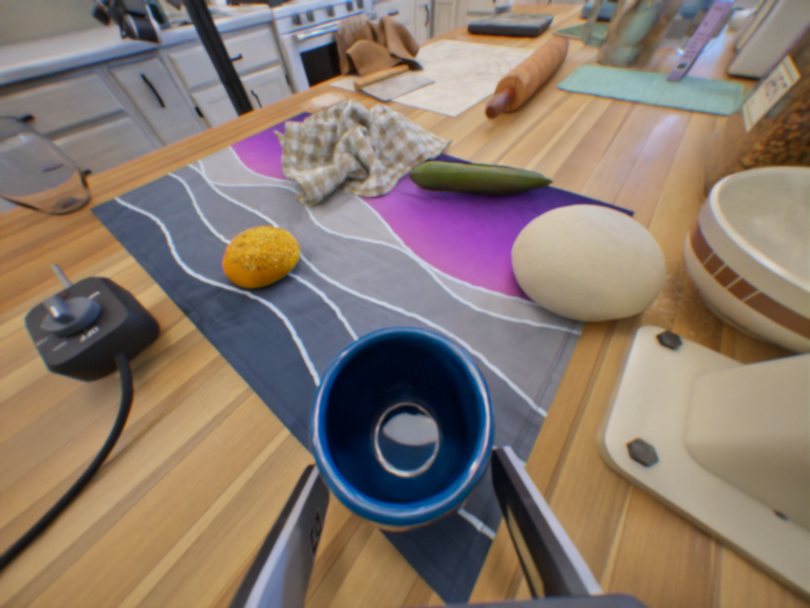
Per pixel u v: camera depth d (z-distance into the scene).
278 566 0.075
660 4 0.503
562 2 1.695
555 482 0.159
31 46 1.072
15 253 0.316
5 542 0.157
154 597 0.140
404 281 0.257
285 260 0.252
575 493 0.156
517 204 0.318
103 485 0.171
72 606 0.140
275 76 1.495
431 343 0.117
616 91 0.497
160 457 0.179
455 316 0.231
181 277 0.277
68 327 0.182
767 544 0.130
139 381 0.212
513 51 0.697
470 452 0.130
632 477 0.153
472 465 0.086
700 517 0.139
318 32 1.470
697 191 0.315
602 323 0.220
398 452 0.164
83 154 1.095
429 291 0.248
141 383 0.211
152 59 1.120
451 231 0.296
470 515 0.152
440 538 0.147
